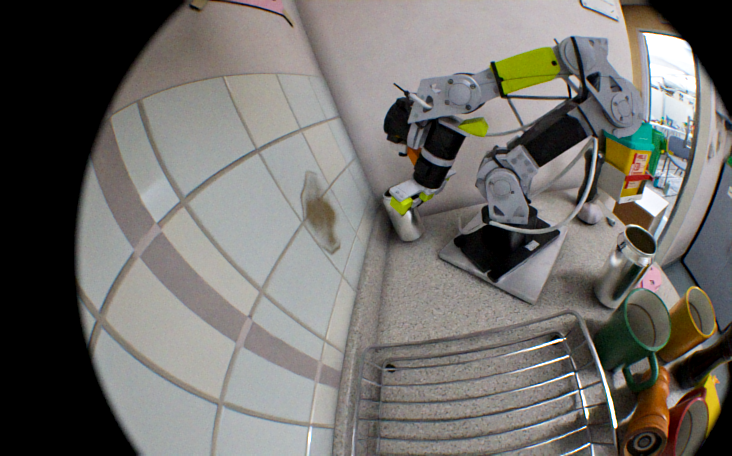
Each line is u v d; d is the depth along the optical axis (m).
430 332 0.286
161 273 0.051
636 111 0.086
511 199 0.254
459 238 0.378
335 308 0.241
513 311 0.269
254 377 0.103
